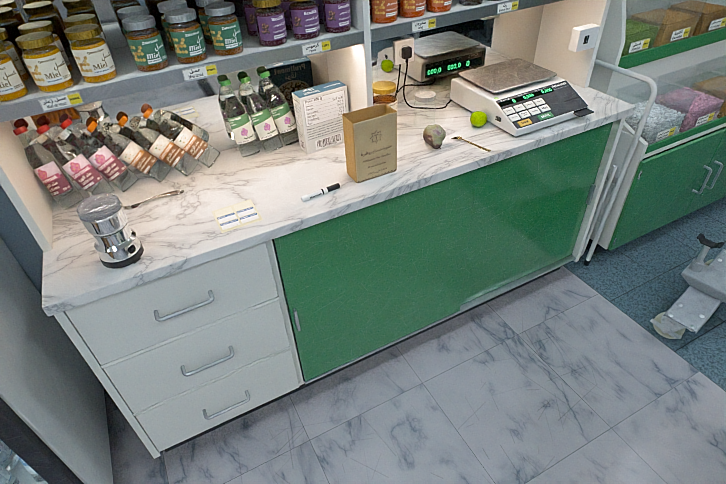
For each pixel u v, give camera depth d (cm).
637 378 189.1
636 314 214.2
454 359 200.4
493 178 168.8
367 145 138.0
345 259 153.3
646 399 181.9
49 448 125.1
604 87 206.4
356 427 179.0
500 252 197.5
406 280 174.6
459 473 164.0
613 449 167.8
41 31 110.7
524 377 192.0
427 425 178.2
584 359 197.2
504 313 218.5
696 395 182.2
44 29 111.1
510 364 197.1
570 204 202.2
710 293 200.0
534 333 208.8
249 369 160.4
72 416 149.2
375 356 203.6
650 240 252.5
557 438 171.8
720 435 169.7
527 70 178.0
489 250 192.9
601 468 162.9
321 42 129.2
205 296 134.2
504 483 160.7
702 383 186.0
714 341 200.9
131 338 130.3
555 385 188.5
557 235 211.4
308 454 171.8
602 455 166.3
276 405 187.8
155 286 124.6
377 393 189.7
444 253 176.2
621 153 206.4
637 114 205.4
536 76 173.1
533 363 196.9
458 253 180.4
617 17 190.7
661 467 162.2
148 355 136.5
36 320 148.9
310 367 176.7
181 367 144.3
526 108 163.7
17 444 115.2
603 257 244.1
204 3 123.7
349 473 165.9
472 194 164.9
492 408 182.2
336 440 175.4
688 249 245.6
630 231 232.4
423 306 189.2
